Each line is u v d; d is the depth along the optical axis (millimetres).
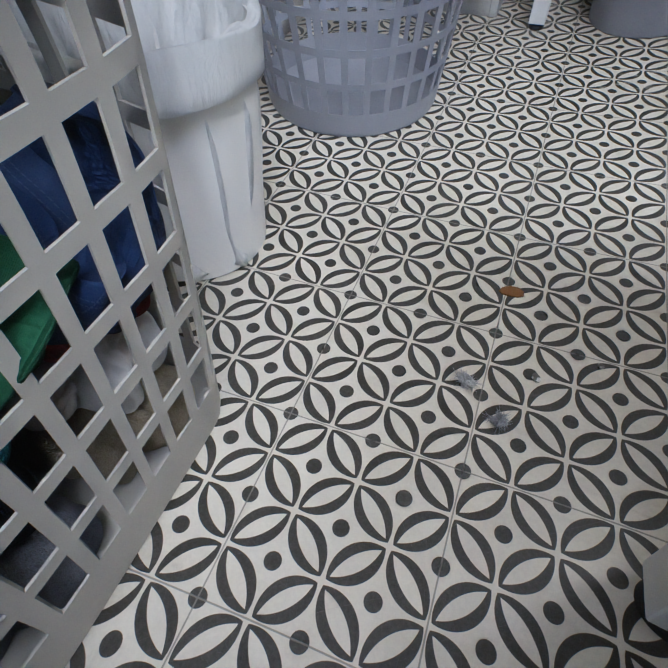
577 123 1005
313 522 521
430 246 786
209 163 605
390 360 649
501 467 558
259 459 565
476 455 567
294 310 704
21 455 515
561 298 716
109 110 301
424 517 524
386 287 731
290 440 579
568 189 873
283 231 810
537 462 562
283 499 537
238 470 557
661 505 534
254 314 700
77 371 453
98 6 348
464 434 583
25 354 294
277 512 528
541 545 508
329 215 835
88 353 343
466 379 618
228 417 598
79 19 269
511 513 527
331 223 822
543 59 1176
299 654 452
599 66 1147
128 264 382
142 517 484
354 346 664
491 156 938
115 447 519
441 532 515
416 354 655
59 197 354
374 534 514
